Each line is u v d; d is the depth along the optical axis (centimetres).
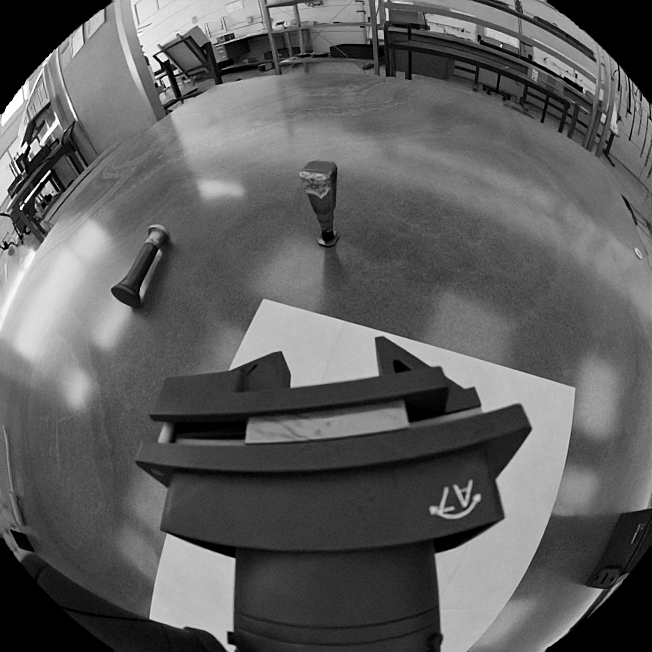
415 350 21.7
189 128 49.3
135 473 18.7
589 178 32.4
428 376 6.9
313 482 5.7
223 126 45.5
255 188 32.7
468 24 152.6
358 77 55.2
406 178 31.1
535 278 23.5
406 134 36.6
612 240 25.1
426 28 108.5
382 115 40.5
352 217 28.5
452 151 33.9
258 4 219.6
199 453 6.2
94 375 23.4
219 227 30.1
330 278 25.3
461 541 6.6
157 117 84.4
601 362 18.6
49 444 19.7
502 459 6.1
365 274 25.2
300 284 25.4
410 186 30.3
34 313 30.3
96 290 29.0
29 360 25.8
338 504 5.2
